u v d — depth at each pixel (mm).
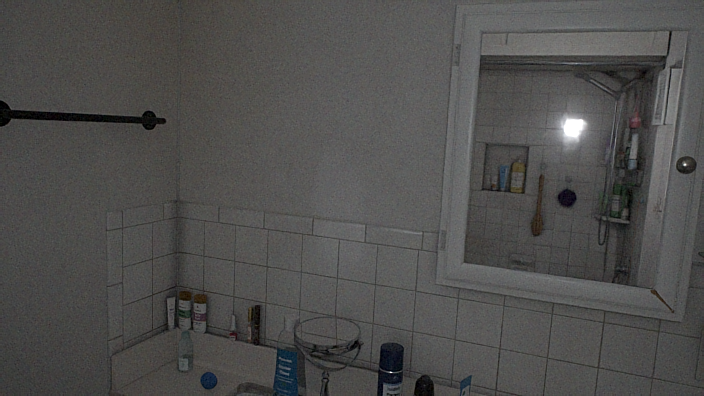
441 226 1287
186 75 1629
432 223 1388
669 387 1212
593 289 1156
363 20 1400
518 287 1215
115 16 1397
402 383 1436
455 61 1228
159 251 1627
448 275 1272
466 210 1243
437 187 1373
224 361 1653
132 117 1390
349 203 1470
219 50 1575
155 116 1555
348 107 1442
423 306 1413
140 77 1497
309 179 1509
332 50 1442
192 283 1695
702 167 1075
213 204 1640
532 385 1328
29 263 1241
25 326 1247
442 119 1350
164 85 1587
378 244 1443
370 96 1415
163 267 1650
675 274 1095
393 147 1406
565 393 1300
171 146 1641
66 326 1352
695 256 1173
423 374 1434
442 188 1278
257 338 1603
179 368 1624
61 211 1306
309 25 1459
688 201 1075
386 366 1365
